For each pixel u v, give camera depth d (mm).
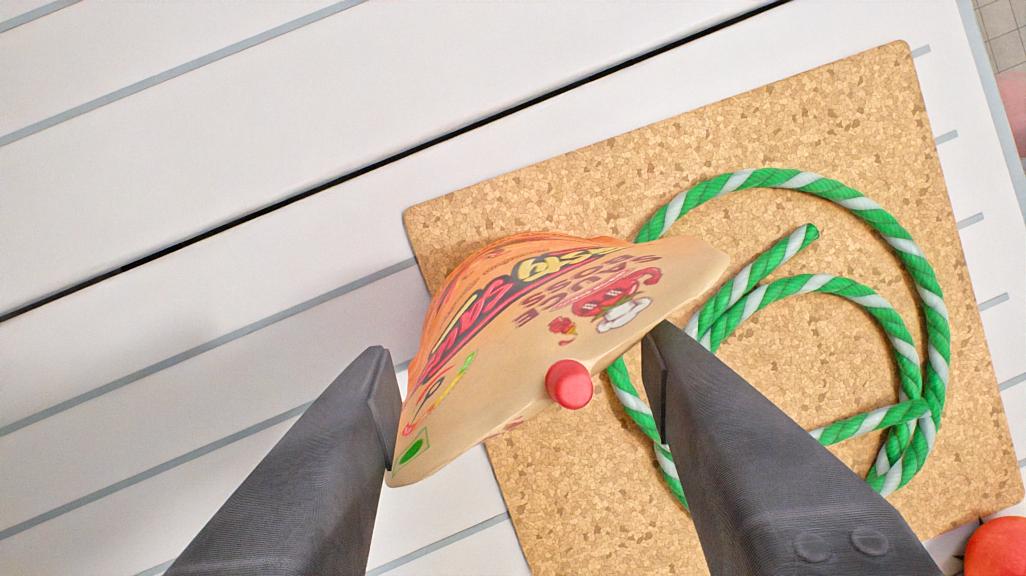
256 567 88
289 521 96
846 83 323
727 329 319
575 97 316
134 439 312
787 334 332
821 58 324
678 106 320
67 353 306
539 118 315
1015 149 337
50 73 294
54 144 297
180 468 315
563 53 313
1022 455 354
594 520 332
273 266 311
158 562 319
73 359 307
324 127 307
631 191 319
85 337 306
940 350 330
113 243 303
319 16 302
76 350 306
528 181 314
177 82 299
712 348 319
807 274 323
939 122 333
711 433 105
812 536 82
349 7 302
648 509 334
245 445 317
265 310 312
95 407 309
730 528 91
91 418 310
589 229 319
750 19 321
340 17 303
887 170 329
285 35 302
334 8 302
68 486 312
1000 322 345
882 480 326
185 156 303
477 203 313
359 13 304
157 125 300
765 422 105
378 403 132
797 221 327
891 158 329
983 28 913
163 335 309
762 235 327
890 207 331
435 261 314
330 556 98
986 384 344
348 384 132
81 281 309
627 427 330
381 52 306
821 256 330
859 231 331
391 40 306
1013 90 924
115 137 299
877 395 340
